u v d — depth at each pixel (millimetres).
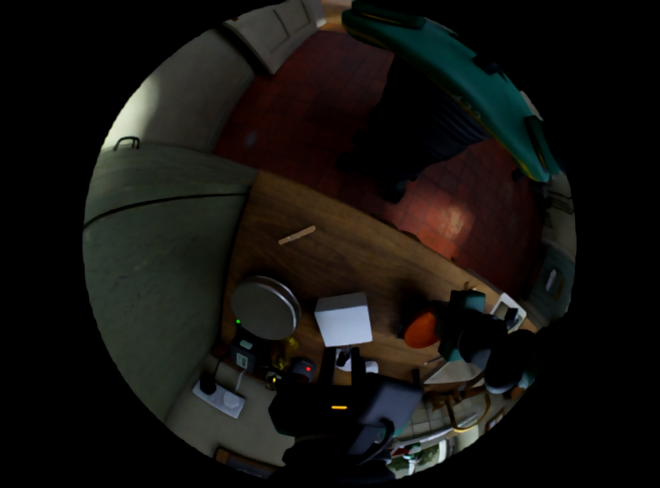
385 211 1181
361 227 324
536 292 890
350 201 1185
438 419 328
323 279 356
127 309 82
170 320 188
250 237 346
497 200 1042
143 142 404
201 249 248
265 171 311
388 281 347
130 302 91
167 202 137
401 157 571
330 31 694
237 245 354
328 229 330
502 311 547
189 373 256
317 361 427
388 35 91
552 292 486
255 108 1034
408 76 226
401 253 330
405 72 218
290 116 1050
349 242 333
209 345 382
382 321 374
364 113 1008
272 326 315
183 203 166
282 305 298
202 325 319
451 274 332
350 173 1136
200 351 323
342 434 55
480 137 256
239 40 374
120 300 70
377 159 610
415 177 850
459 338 158
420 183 1106
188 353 257
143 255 116
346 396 105
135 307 101
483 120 134
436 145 375
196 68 351
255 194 323
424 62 109
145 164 139
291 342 399
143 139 389
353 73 902
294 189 315
